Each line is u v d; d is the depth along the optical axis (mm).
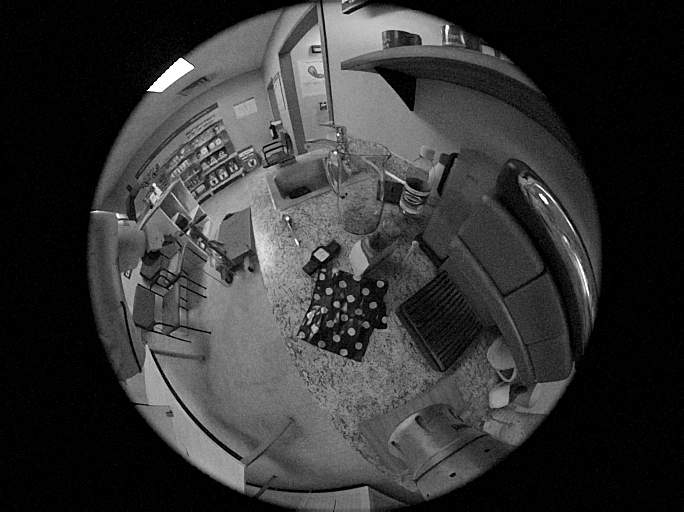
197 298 1222
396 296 298
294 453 418
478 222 72
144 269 556
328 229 403
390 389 200
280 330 272
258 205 495
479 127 159
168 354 435
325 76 400
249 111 1796
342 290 276
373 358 237
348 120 569
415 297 253
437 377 197
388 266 336
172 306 705
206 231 1689
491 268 73
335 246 356
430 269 324
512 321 59
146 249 110
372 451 113
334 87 446
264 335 1057
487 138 161
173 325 614
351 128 595
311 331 264
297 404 747
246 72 854
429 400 163
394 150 473
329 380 218
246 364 904
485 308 194
